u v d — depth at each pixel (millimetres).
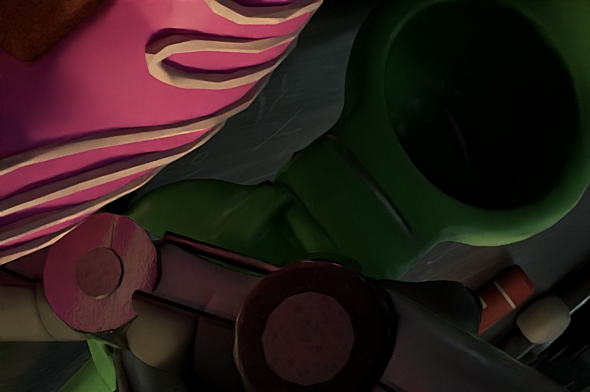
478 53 329
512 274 756
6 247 198
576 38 315
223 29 189
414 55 327
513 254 739
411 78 330
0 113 186
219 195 300
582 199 729
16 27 193
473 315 257
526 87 328
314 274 199
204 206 297
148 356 210
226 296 206
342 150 287
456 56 330
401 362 191
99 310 208
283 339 197
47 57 191
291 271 200
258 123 330
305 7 189
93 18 190
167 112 197
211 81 194
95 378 327
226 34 190
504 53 327
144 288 207
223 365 204
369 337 195
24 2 194
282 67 309
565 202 307
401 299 202
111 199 204
